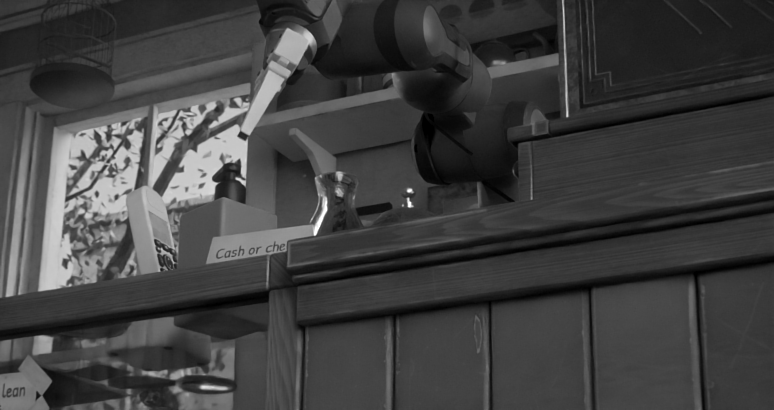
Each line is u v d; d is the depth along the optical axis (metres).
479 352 1.206
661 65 1.363
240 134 1.719
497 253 1.210
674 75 1.353
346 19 1.896
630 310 1.157
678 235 1.144
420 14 1.862
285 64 1.759
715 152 1.300
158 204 1.758
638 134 1.340
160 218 1.751
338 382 1.256
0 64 5.103
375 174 4.244
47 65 4.173
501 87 3.875
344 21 1.896
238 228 1.550
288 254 1.279
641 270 1.149
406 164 4.207
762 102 1.295
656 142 1.329
